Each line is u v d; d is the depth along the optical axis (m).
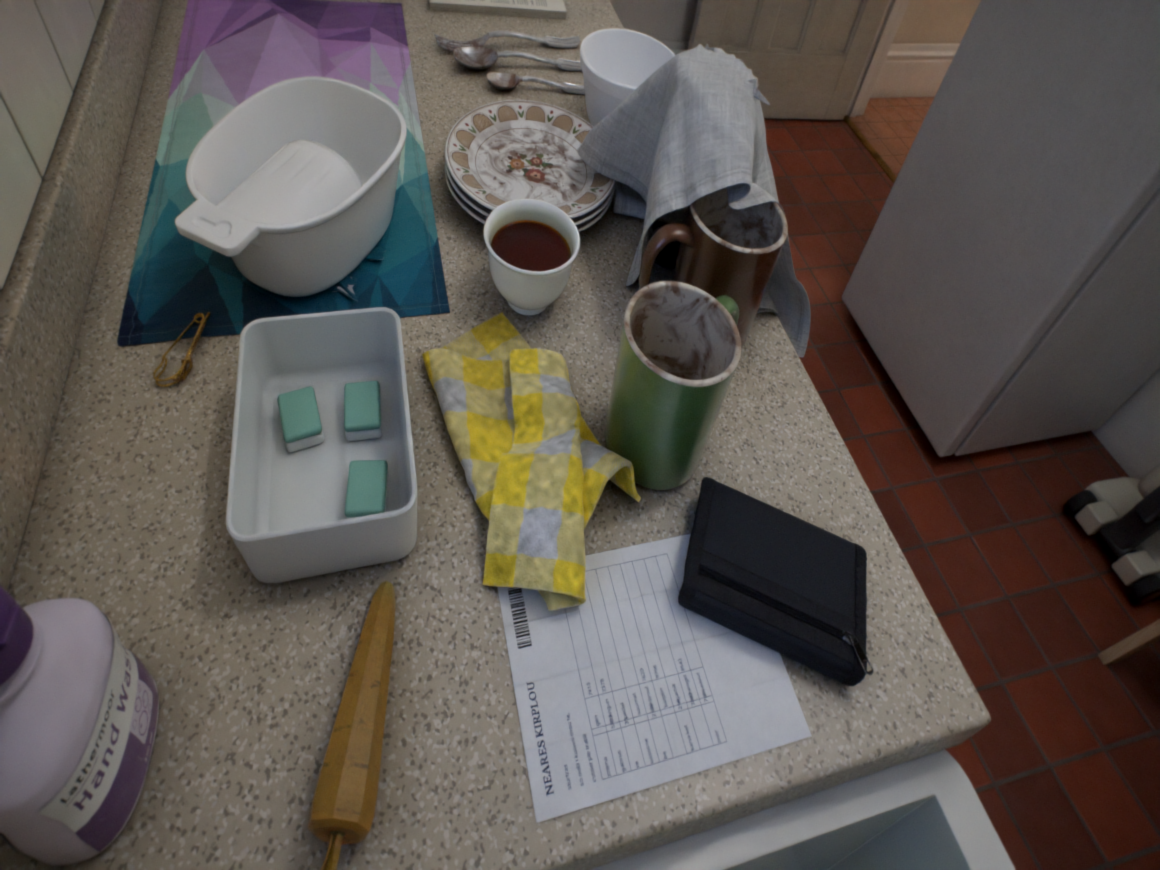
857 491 0.499
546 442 0.456
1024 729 1.411
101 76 0.564
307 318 0.450
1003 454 1.860
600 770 0.362
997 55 1.496
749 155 0.484
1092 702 1.470
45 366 0.429
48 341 0.435
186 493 0.420
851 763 0.385
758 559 0.427
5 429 0.381
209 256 0.540
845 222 2.410
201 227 0.450
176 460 0.432
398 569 0.412
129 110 0.617
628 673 0.394
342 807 0.307
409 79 0.739
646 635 0.409
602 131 0.592
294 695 0.361
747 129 0.493
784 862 0.437
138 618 0.373
